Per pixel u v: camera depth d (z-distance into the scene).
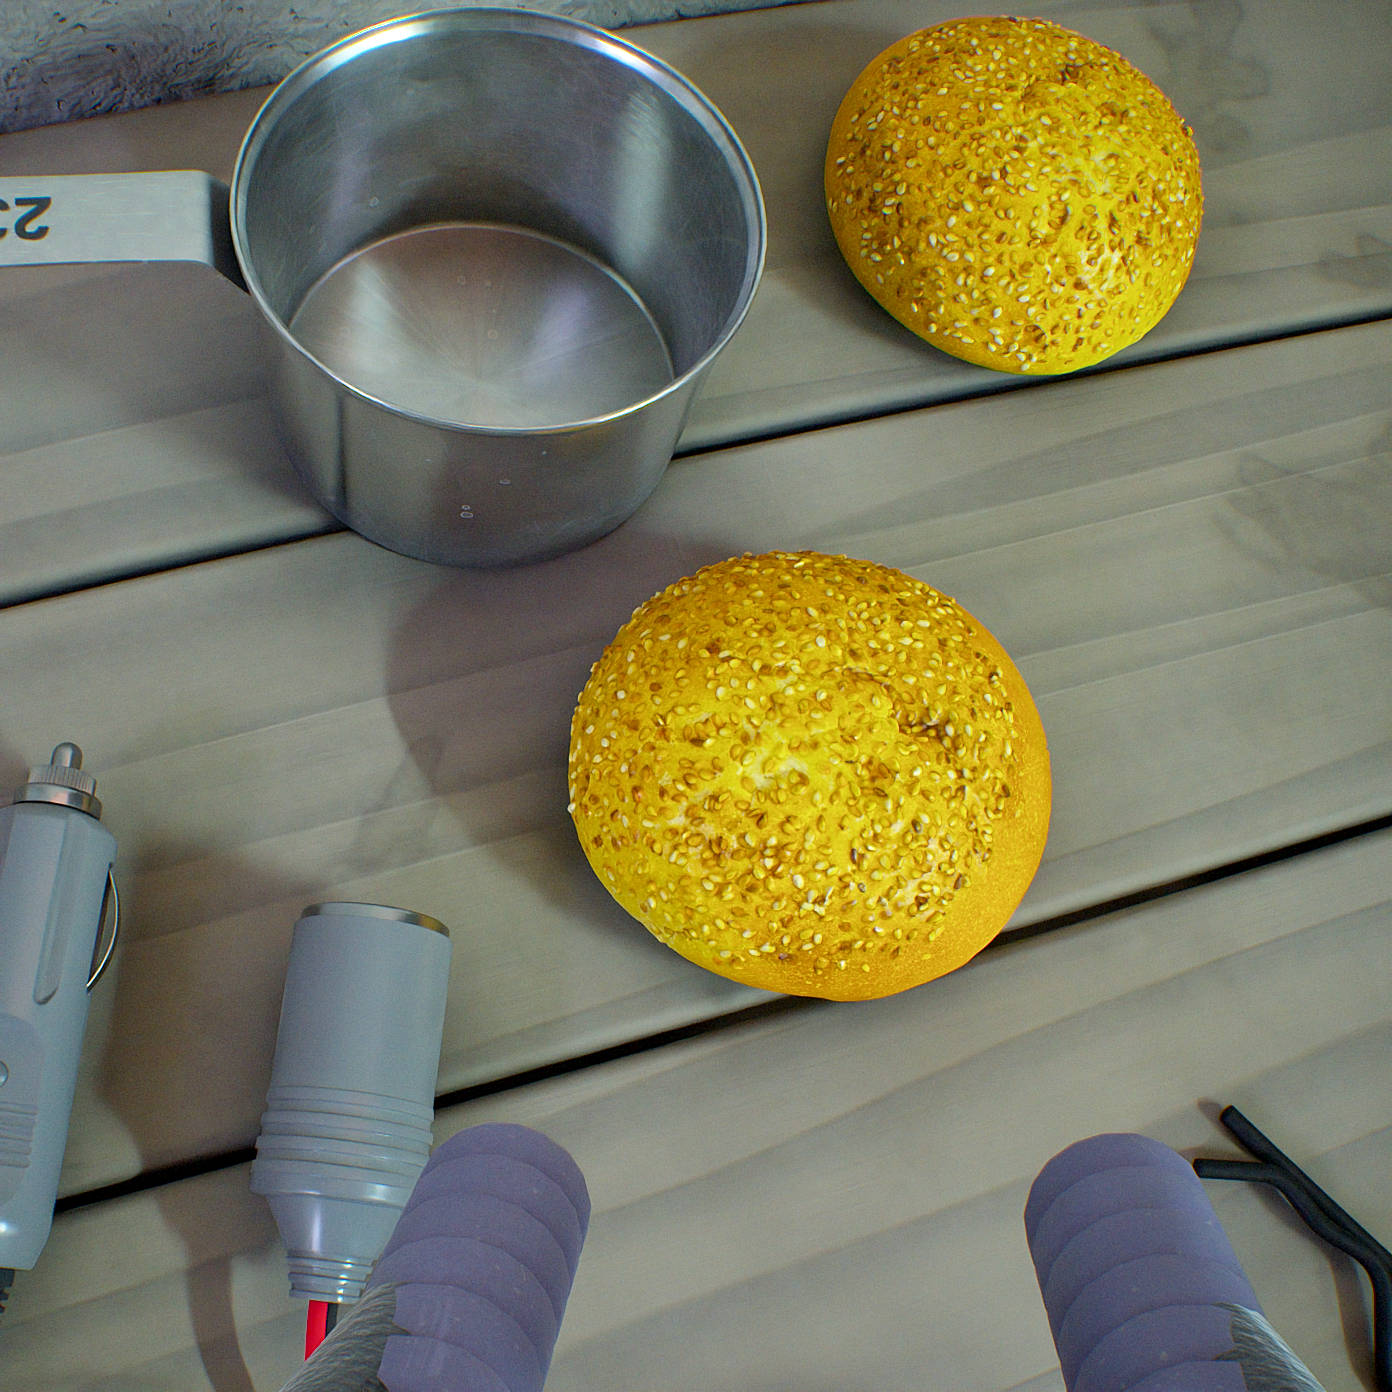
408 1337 0.102
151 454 0.279
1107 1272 0.106
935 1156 0.253
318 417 0.247
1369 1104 0.263
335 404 0.238
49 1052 0.227
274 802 0.261
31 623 0.267
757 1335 0.242
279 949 0.254
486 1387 0.100
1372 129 0.334
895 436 0.295
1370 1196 0.257
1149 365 0.307
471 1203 0.118
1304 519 0.299
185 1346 0.233
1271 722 0.284
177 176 0.238
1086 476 0.296
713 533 0.285
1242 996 0.267
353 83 0.255
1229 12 0.341
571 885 0.262
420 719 0.268
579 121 0.270
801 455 0.291
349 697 0.268
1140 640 0.286
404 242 0.296
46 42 0.288
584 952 0.258
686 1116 0.251
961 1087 0.257
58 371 0.283
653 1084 0.252
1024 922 0.269
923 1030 0.259
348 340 0.288
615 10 0.324
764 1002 0.262
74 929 0.233
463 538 0.265
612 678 0.249
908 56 0.290
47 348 0.284
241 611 0.271
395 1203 0.221
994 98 0.278
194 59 0.304
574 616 0.277
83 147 0.299
